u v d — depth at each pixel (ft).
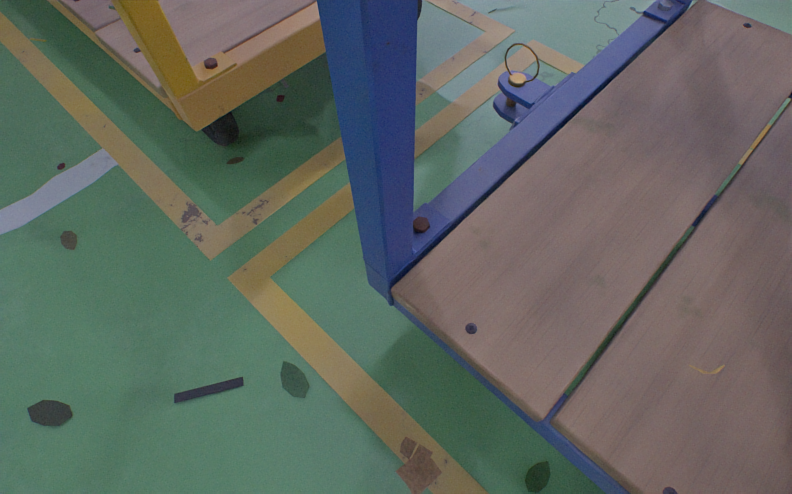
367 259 1.138
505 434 1.577
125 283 1.903
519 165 1.375
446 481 1.501
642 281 1.129
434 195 2.116
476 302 1.107
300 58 1.769
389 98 0.639
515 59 2.605
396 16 0.542
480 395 1.646
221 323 1.804
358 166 0.791
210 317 1.818
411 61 0.622
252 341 1.764
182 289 1.884
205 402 1.648
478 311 1.094
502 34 2.726
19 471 1.539
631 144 1.364
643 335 1.058
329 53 0.609
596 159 1.336
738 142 1.362
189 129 2.361
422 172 2.188
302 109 2.425
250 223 2.045
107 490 1.506
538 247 1.184
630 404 0.979
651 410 0.972
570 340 1.054
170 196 2.131
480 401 1.635
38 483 1.520
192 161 2.247
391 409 1.621
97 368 1.718
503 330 1.069
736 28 1.646
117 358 1.737
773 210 1.234
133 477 1.525
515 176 1.308
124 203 2.119
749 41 1.607
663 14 1.668
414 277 1.144
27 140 2.338
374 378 1.683
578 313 1.088
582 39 2.696
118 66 2.632
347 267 1.926
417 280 1.140
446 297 1.115
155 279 1.910
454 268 1.156
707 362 1.024
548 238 1.198
